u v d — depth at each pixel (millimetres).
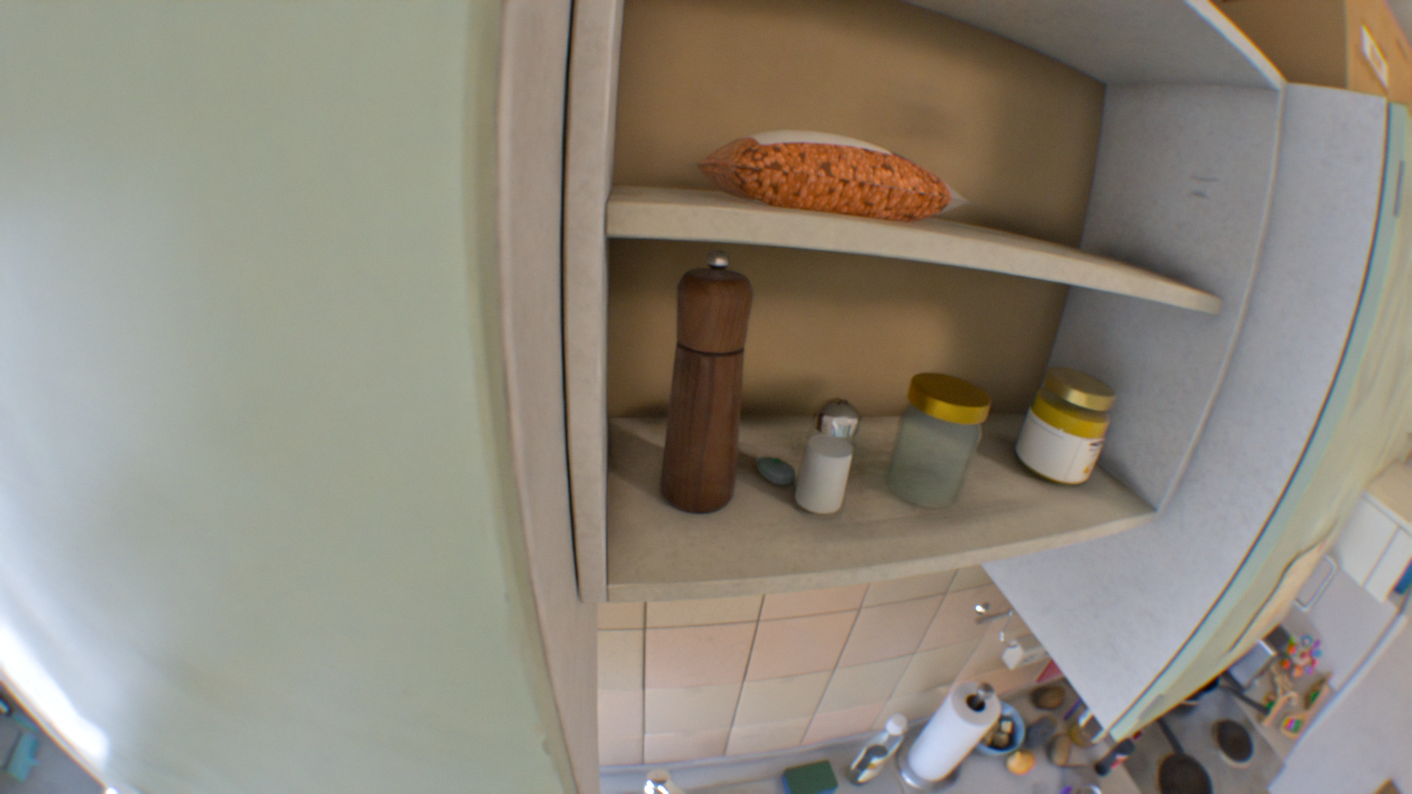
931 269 461
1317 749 761
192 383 84
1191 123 304
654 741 756
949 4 329
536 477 152
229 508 99
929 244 245
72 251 63
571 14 170
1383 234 147
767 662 690
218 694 131
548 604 165
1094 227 451
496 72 89
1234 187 274
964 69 380
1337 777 595
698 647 649
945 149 412
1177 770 648
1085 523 357
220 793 180
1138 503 383
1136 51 283
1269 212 249
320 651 124
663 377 468
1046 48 360
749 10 342
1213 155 289
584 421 237
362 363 91
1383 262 151
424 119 74
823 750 858
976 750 828
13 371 66
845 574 311
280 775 164
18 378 68
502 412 114
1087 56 340
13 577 92
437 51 69
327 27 63
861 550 329
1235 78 232
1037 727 791
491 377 103
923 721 884
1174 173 337
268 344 85
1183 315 348
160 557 101
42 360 69
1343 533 376
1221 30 182
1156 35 239
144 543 98
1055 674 837
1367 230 160
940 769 745
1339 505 305
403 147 75
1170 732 677
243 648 121
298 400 91
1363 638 589
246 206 73
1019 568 584
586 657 338
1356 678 566
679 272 429
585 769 251
